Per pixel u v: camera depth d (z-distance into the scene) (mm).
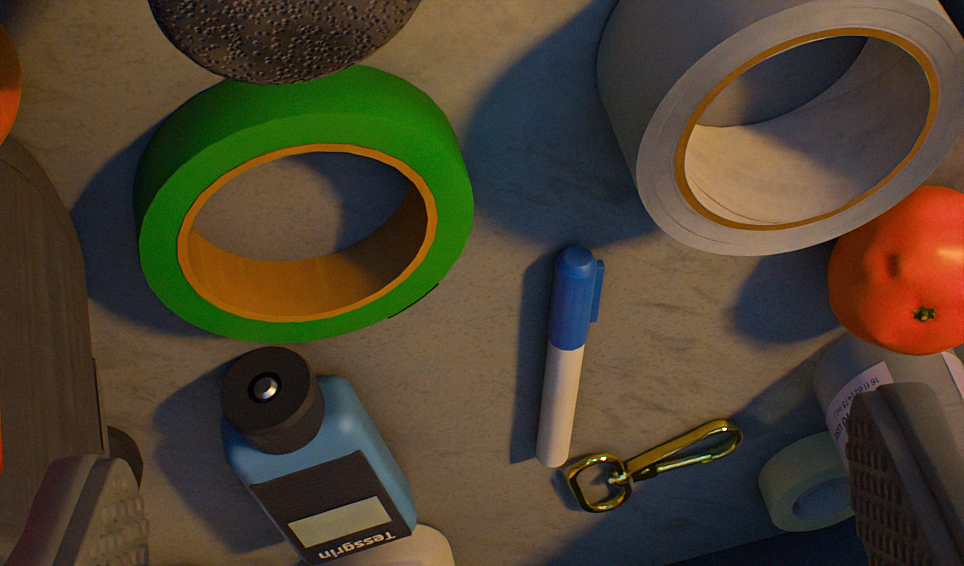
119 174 492
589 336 613
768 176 524
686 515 739
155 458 611
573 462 680
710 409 673
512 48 489
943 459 204
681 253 586
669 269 592
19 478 385
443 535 697
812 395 683
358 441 580
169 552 665
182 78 468
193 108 472
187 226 482
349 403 577
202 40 335
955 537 187
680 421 674
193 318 516
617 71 481
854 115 522
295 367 564
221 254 527
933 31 457
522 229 556
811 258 607
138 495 236
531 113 513
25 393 406
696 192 497
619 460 677
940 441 209
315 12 336
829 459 699
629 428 669
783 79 527
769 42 446
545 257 570
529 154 527
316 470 585
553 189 543
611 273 586
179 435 603
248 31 336
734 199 512
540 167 534
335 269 538
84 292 491
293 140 465
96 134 477
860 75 523
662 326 619
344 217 531
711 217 500
